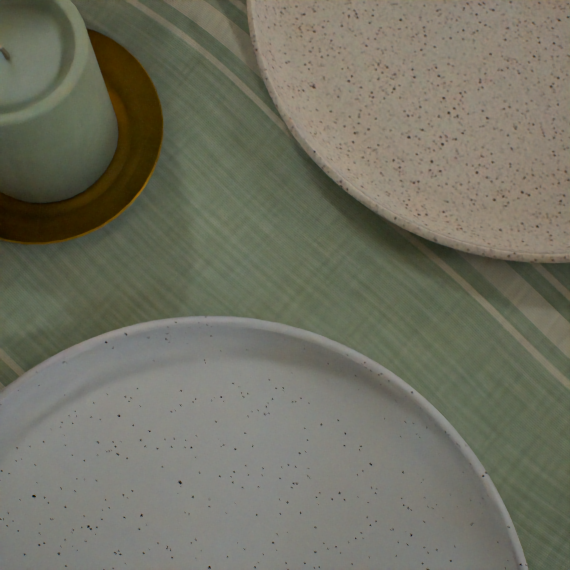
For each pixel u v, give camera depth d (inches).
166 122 24.64
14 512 22.26
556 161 23.96
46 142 21.60
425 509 22.15
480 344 23.27
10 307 23.63
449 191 23.82
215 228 24.00
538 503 22.44
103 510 22.24
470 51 24.64
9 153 21.74
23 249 23.95
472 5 24.92
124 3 25.38
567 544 22.23
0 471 22.47
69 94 20.84
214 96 24.78
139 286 23.70
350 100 24.39
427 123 24.22
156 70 24.96
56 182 23.18
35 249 23.95
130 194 23.81
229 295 23.62
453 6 24.92
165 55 25.05
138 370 22.93
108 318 23.54
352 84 24.48
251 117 24.63
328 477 22.34
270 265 23.78
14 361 23.32
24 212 24.00
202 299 23.61
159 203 24.17
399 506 22.17
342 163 23.78
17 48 21.34
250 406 22.72
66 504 22.28
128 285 23.71
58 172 22.82
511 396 22.99
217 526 22.13
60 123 21.31
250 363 22.93
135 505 22.26
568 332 23.29
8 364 23.31
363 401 22.68
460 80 24.47
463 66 24.55
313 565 21.91
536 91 24.37
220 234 23.97
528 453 22.70
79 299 23.65
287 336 22.42
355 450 22.47
